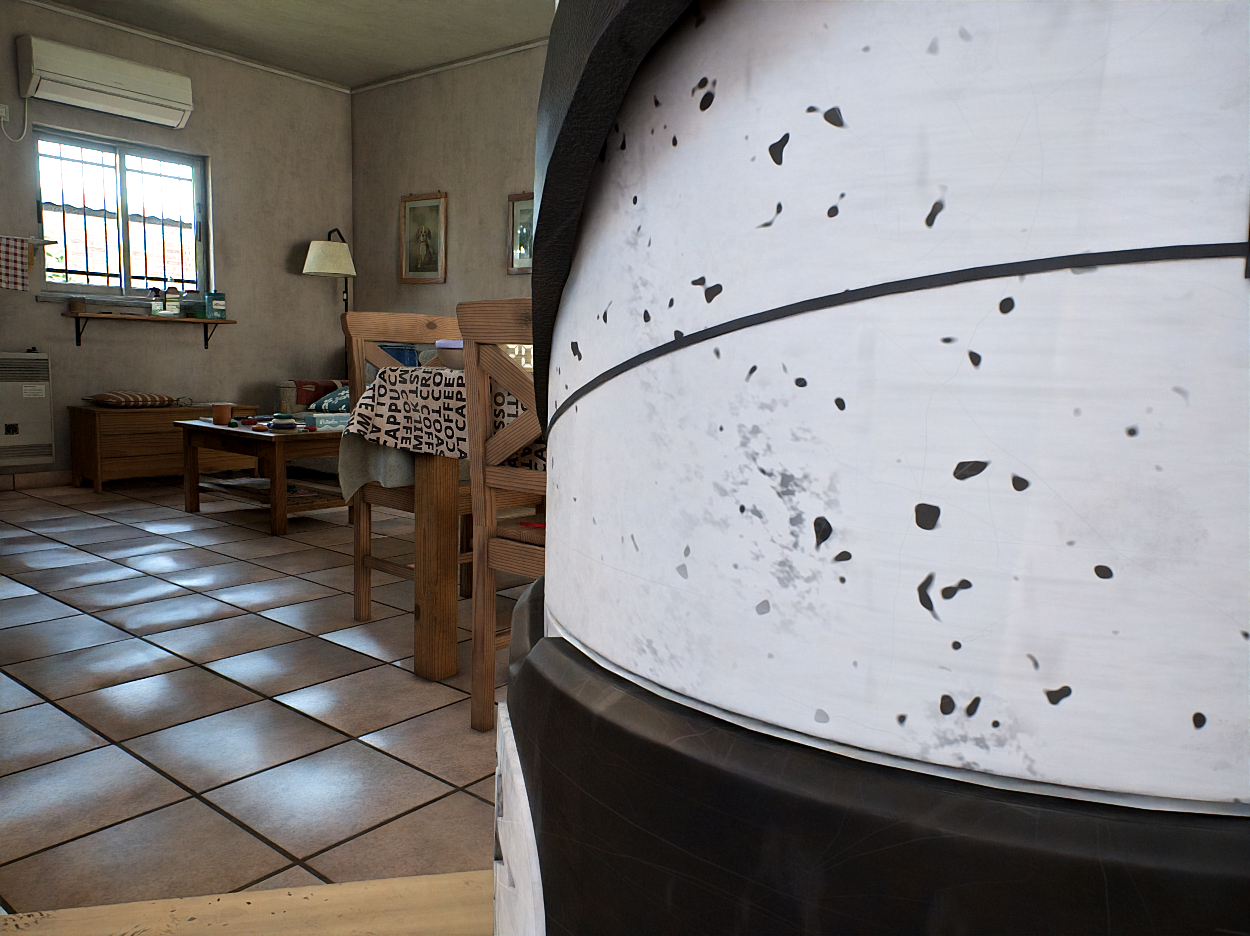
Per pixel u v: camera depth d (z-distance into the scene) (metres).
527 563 1.896
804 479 0.073
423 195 5.941
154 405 5.186
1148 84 0.061
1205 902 0.062
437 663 2.307
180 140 5.534
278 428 4.012
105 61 5.006
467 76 5.633
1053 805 0.066
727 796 0.075
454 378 2.081
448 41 5.353
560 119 0.082
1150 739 0.066
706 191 0.077
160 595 3.034
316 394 5.714
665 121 0.080
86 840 1.552
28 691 2.193
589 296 0.092
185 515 4.431
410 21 5.050
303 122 6.124
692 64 0.077
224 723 2.032
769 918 0.073
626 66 0.076
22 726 1.997
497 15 4.916
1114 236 0.063
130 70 5.102
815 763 0.072
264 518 4.408
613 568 0.090
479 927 0.278
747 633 0.077
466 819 1.643
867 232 0.069
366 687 2.263
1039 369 0.065
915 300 0.067
